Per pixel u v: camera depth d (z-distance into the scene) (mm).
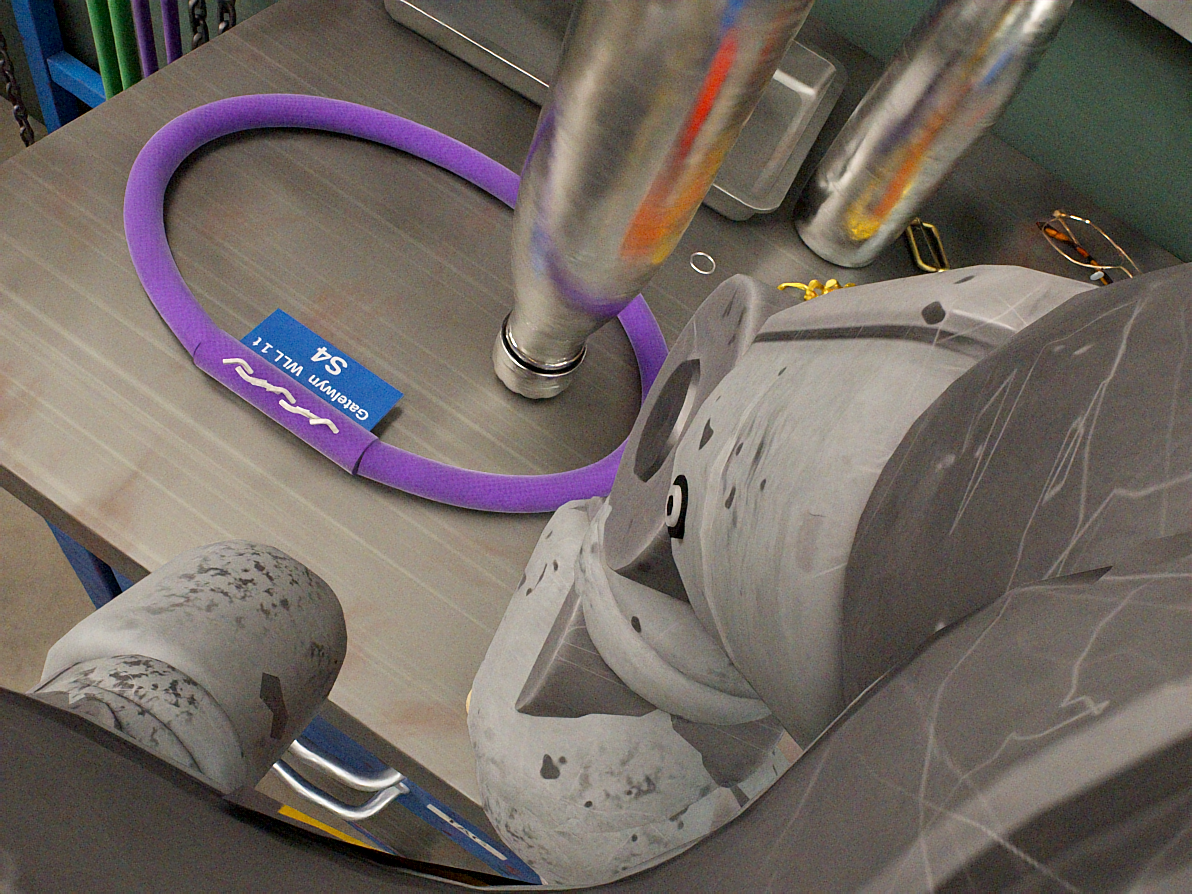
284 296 443
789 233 579
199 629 93
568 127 302
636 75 271
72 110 1355
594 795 74
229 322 427
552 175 320
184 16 1113
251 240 454
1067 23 637
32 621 1112
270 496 391
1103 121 670
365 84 532
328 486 401
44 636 1108
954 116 468
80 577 697
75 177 441
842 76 635
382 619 379
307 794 622
